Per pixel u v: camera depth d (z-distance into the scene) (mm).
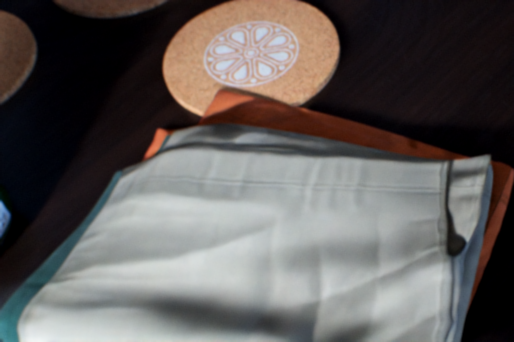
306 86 446
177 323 329
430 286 329
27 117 452
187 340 324
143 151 431
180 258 357
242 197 375
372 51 465
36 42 489
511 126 425
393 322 324
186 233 365
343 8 489
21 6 510
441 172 380
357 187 374
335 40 466
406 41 468
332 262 351
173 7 500
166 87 459
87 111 452
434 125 429
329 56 459
